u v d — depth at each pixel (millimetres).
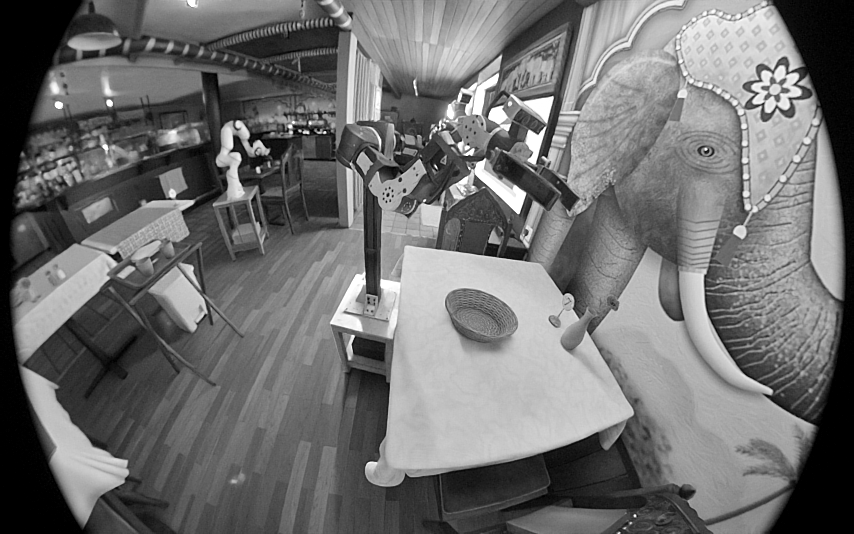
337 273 1829
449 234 2060
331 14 1017
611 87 553
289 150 1806
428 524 491
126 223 647
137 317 465
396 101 5832
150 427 440
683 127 306
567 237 906
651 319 440
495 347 566
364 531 529
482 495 432
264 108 5351
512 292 789
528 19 1002
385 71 3024
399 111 6024
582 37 637
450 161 326
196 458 484
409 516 608
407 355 505
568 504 336
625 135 533
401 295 670
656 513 118
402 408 395
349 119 1900
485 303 661
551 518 255
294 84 3152
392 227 2759
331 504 584
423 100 5852
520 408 421
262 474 580
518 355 550
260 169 1723
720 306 232
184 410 609
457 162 311
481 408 418
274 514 474
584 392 456
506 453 333
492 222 1058
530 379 488
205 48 1084
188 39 858
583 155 779
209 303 910
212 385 782
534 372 507
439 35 1632
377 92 2847
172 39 722
